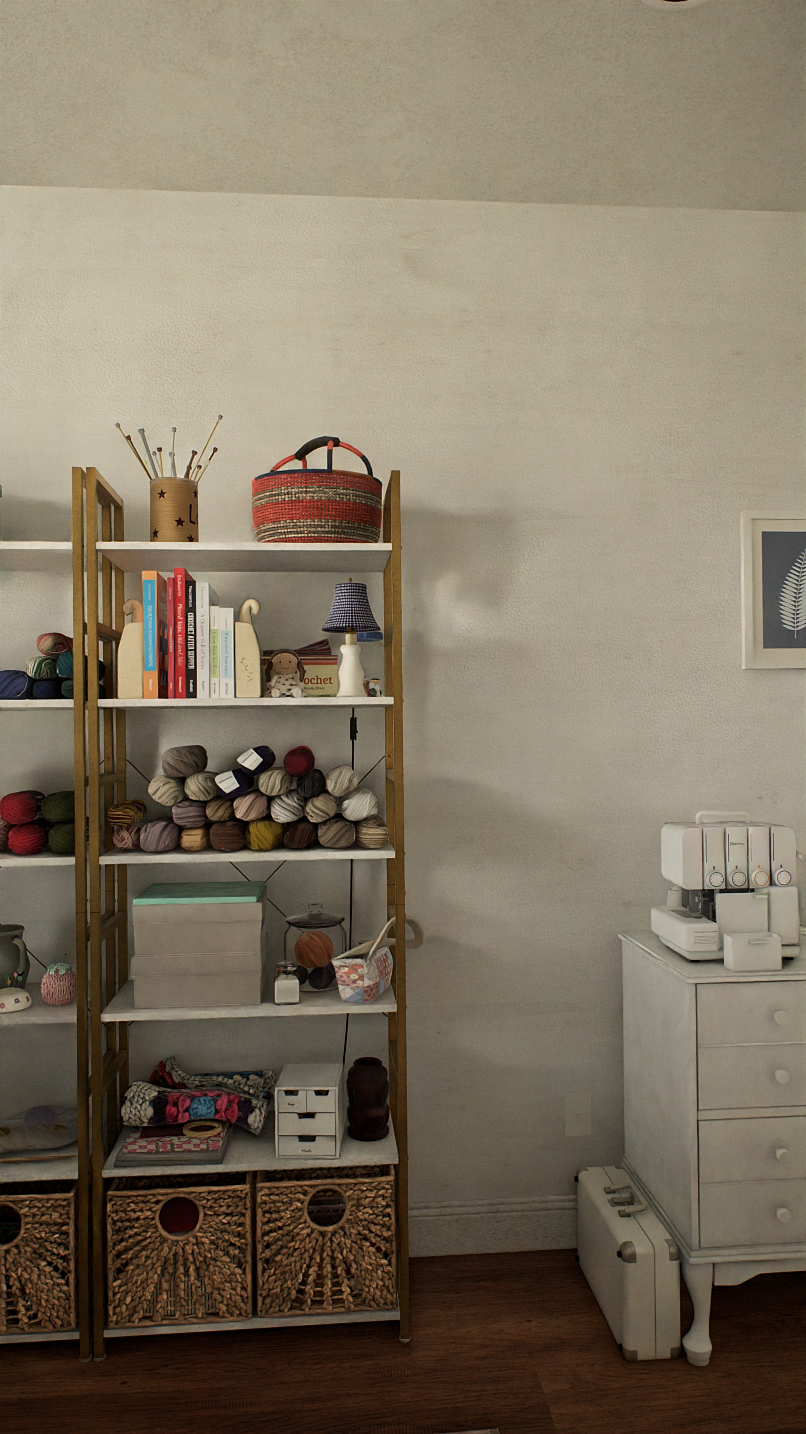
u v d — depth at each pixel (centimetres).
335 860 244.5
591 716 250.0
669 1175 214.0
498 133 220.4
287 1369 201.5
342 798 216.1
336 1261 209.8
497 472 248.4
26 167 231.6
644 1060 229.9
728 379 253.5
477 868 247.4
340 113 212.6
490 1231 245.6
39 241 239.5
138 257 241.4
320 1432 183.2
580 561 250.0
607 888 250.1
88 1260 205.0
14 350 238.8
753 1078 203.0
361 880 245.0
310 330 244.8
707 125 218.3
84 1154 204.9
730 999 202.7
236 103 208.9
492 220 248.7
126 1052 232.8
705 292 253.2
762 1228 203.0
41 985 213.6
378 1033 245.1
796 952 211.9
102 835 239.8
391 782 238.7
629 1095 241.5
